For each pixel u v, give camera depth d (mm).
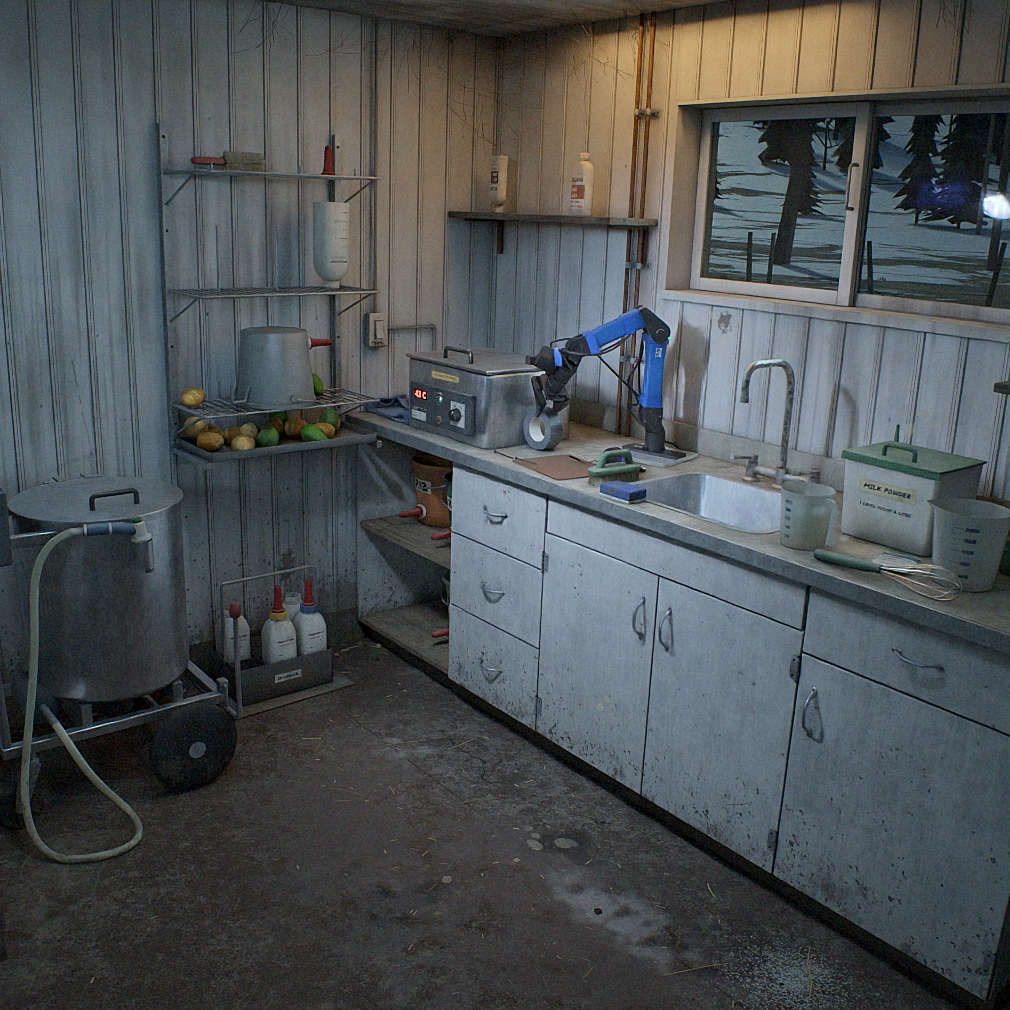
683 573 2612
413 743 3284
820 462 2964
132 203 3130
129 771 3050
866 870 2297
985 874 2066
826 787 2354
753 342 3115
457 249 3914
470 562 3331
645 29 3186
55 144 2952
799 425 3029
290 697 3540
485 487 3211
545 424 3251
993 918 2064
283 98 3349
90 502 2705
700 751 2652
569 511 2920
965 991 2219
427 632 3873
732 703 2544
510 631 3217
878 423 2824
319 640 3601
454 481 3336
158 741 2860
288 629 3519
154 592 2814
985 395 2574
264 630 3525
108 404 3231
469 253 3952
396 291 3791
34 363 3062
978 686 2026
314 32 3359
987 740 2026
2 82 2825
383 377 3844
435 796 2990
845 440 2914
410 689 3652
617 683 2864
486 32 3698
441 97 3715
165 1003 2157
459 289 3963
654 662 2738
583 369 3716
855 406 2873
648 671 2761
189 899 2495
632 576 2757
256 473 3611
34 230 2973
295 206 3466
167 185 3157
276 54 3298
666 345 3140
